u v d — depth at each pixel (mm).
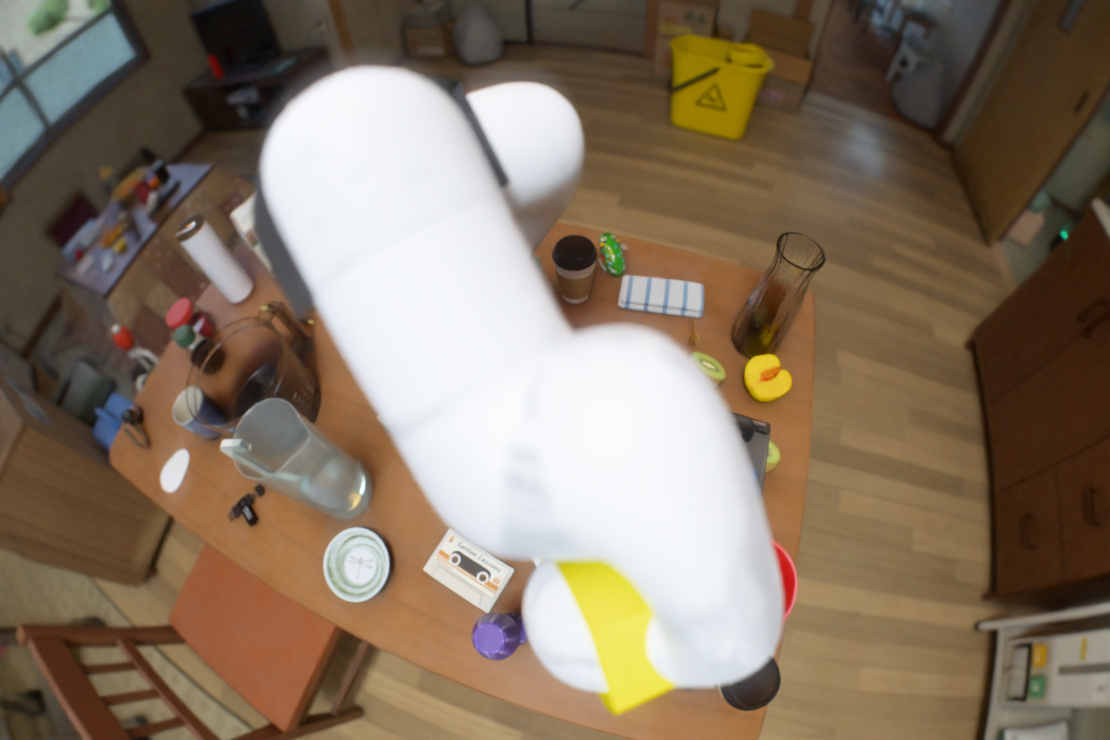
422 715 978
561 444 128
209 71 2224
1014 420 1121
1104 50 817
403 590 521
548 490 130
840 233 1811
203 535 539
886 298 1633
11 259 1338
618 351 136
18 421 597
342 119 109
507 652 364
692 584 132
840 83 2642
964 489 1236
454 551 538
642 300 711
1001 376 1233
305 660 683
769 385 619
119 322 1312
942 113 2392
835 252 1750
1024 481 1009
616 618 165
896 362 1485
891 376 1456
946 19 2200
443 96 134
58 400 1259
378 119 113
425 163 122
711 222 1816
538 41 2815
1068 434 859
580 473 126
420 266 125
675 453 126
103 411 1008
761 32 2204
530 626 195
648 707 453
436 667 476
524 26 2661
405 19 2559
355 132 111
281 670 668
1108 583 656
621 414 126
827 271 1695
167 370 682
